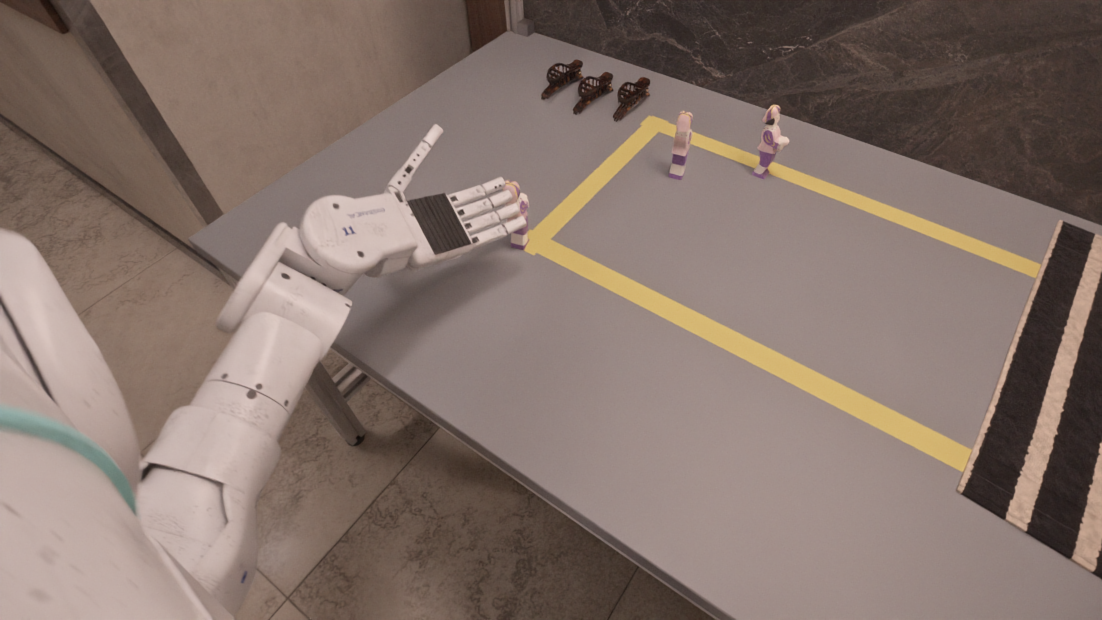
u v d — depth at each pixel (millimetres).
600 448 659
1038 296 784
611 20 1155
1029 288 798
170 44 1231
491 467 1411
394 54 1762
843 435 664
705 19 1039
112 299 1771
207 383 466
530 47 1246
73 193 2102
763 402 693
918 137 956
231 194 1513
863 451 651
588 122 1064
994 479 622
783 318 772
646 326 767
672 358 735
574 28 1220
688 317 775
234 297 488
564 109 1092
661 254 850
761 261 838
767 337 753
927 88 899
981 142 903
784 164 979
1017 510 601
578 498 623
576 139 1032
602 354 740
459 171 980
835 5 899
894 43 885
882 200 918
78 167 2075
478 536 1307
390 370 730
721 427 673
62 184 2137
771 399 695
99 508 104
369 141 1039
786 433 667
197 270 1843
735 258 843
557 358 737
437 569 1263
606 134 1040
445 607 1215
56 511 94
